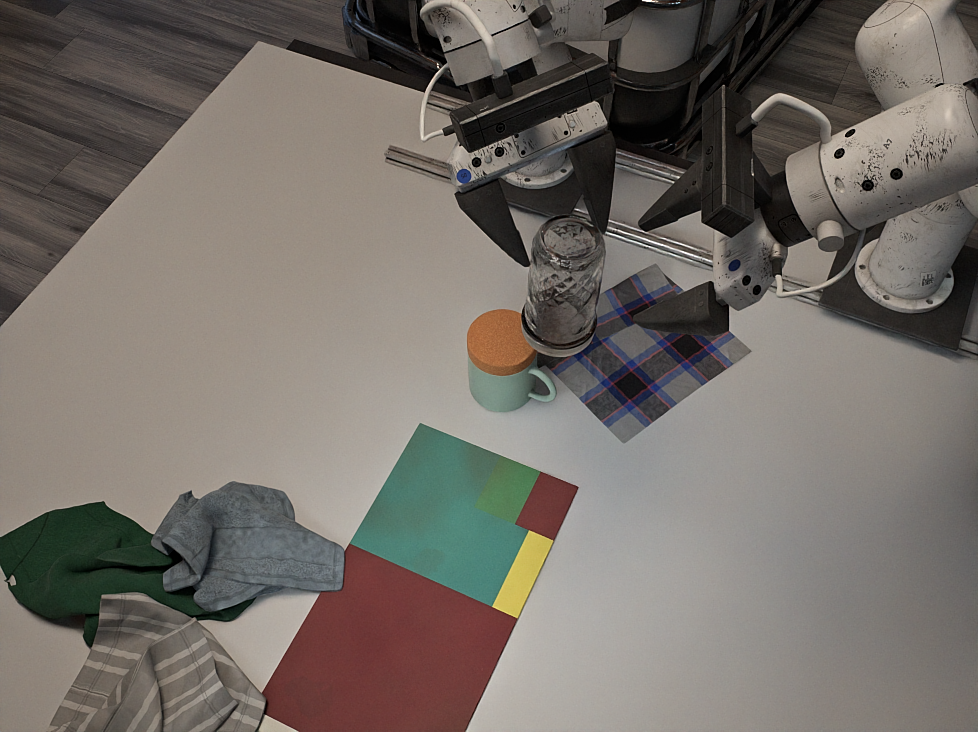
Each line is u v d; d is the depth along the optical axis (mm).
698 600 1132
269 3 2921
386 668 1092
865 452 1233
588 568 1155
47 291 1392
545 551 1164
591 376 1300
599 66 766
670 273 1393
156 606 1098
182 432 1264
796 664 1091
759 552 1163
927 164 703
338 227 1449
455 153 843
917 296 1311
